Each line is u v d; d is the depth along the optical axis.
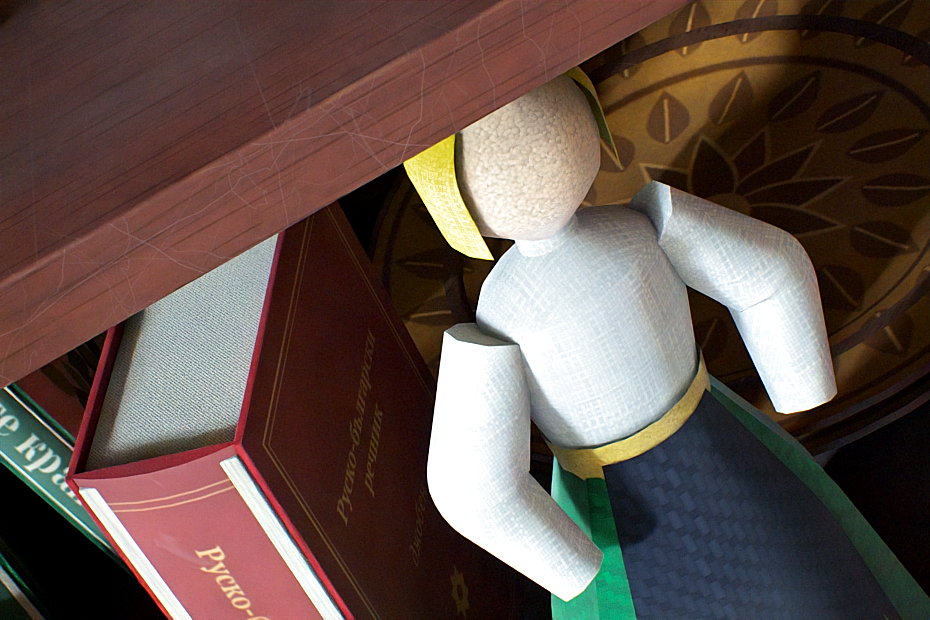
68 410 0.580
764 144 0.683
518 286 0.412
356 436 0.499
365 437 0.505
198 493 0.442
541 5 0.322
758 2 0.722
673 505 0.440
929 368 0.565
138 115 0.335
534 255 0.411
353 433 0.497
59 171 0.331
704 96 0.713
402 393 0.537
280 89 0.324
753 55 0.714
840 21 0.701
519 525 0.421
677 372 0.431
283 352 0.466
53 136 0.340
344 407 0.495
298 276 0.485
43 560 0.632
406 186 0.713
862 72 0.688
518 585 0.598
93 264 0.318
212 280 0.485
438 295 0.669
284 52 0.332
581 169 0.389
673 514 0.440
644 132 0.711
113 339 0.478
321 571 0.461
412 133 0.326
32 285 0.316
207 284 0.485
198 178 0.316
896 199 0.641
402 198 0.709
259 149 0.317
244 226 0.324
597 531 0.446
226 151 0.317
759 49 0.713
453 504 0.419
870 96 0.680
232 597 0.466
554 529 0.424
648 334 0.418
